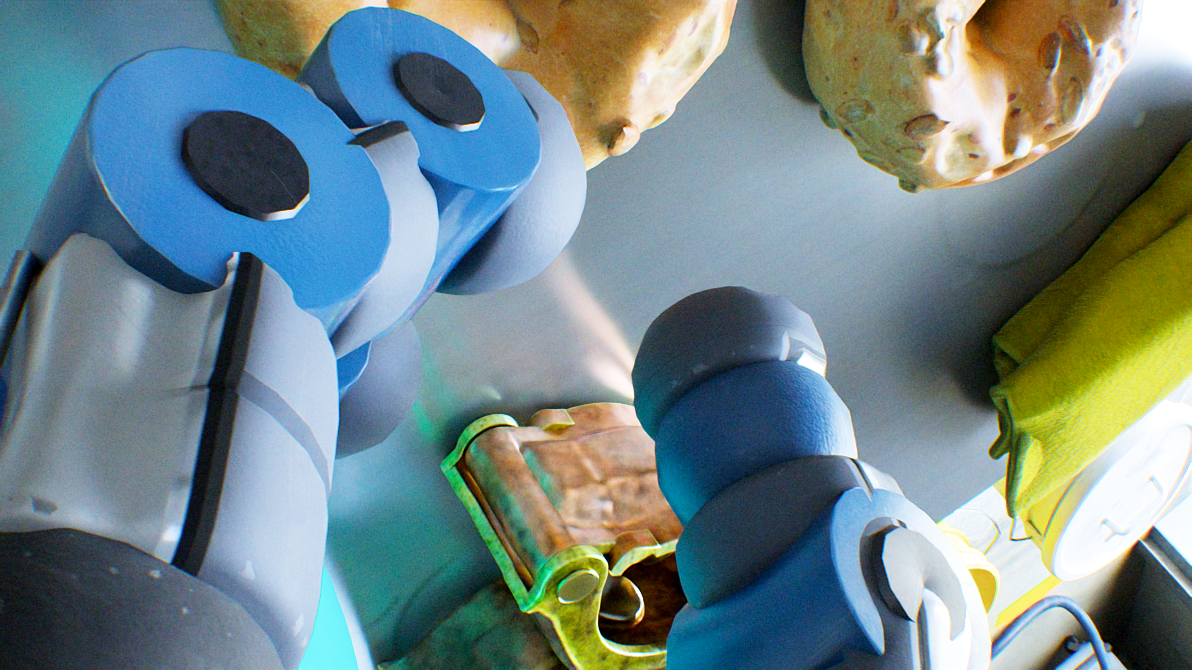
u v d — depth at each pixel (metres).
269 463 0.064
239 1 0.164
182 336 0.068
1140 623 3.398
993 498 2.411
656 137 0.242
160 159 0.072
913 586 0.119
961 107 0.233
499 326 0.253
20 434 0.060
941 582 0.123
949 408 0.355
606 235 0.251
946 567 0.125
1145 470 1.572
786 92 0.250
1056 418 0.315
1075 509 1.510
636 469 0.251
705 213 0.260
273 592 0.061
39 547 0.054
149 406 0.064
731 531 0.126
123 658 0.051
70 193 0.071
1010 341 0.333
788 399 0.133
